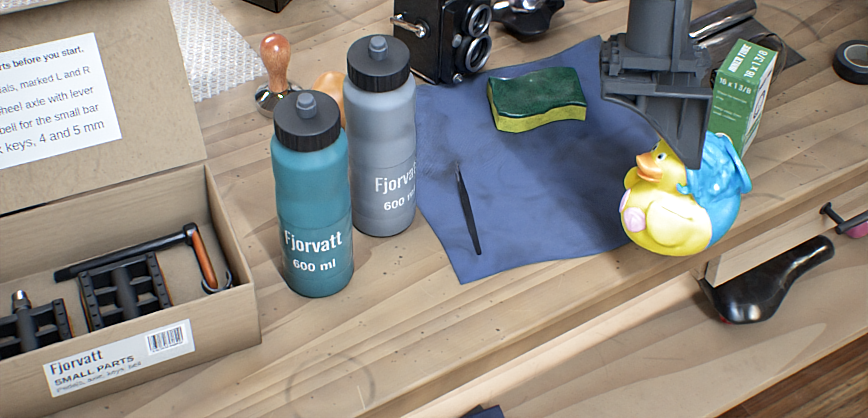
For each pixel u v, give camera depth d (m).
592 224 1.322
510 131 1.415
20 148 1.188
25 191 1.195
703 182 1.170
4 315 1.216
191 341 1.159
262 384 1.172
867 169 1.412
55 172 1.202
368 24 1.550
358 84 1.175
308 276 1.220
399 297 1.248
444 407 1.923
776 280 2.037
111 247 1.271
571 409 1.927
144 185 1.235
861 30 1.561
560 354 1.999
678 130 1.138
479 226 1.316
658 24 1.114
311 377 1.178
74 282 1.246
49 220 1.216
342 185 1.162
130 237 1.272
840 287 2.112
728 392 1.957
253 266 1.272
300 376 1.179
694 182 1.164
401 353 1.200
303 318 1.227
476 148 1.399
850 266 2.145
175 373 1.179
